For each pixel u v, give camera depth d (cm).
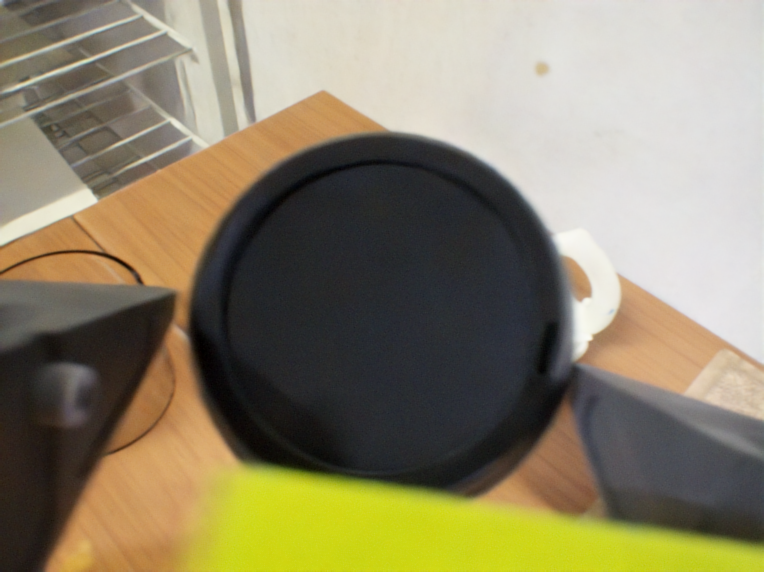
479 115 42.6
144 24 71.9
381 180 9.9
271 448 9.2
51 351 6.2
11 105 143.7
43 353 6.0
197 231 41.5
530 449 9.9
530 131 40.2
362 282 9.7
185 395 33.6
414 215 9.8
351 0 45.5
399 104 47.9
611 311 31.9
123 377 8.9
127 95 87.8
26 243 40.2
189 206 43.0
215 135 64.3
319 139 48.4
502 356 9.3
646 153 35.2
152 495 30.0
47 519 7.0
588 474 31.6
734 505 6.9
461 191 9.8
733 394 34.5
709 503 7.2
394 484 8.9
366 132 10.0
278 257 9.9
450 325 9.4
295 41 53.0
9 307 6.8
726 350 36.4
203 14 53.7
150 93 81.6
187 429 32.3
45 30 98.1
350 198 9.9
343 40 48.5
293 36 52.9
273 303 9.8
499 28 37.7
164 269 39.2
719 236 34.7
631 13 31.6
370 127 49.7
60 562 27.9
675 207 35.7
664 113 33.2
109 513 29.4
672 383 35.3
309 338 9.6
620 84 34.1
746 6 27.8
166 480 30.5
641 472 8.7
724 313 37.2
